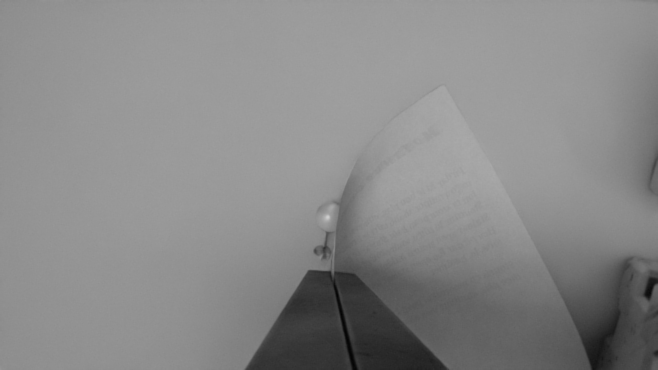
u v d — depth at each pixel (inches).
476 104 5.82
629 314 4.98
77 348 8.32
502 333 5.96
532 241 5.74
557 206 5.65
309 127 6.54
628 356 4.75
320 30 6.35
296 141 6.62
